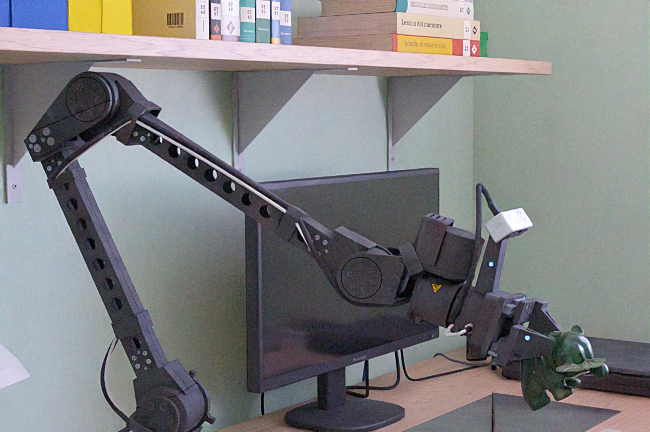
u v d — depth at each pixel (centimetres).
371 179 203.8
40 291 171.5
